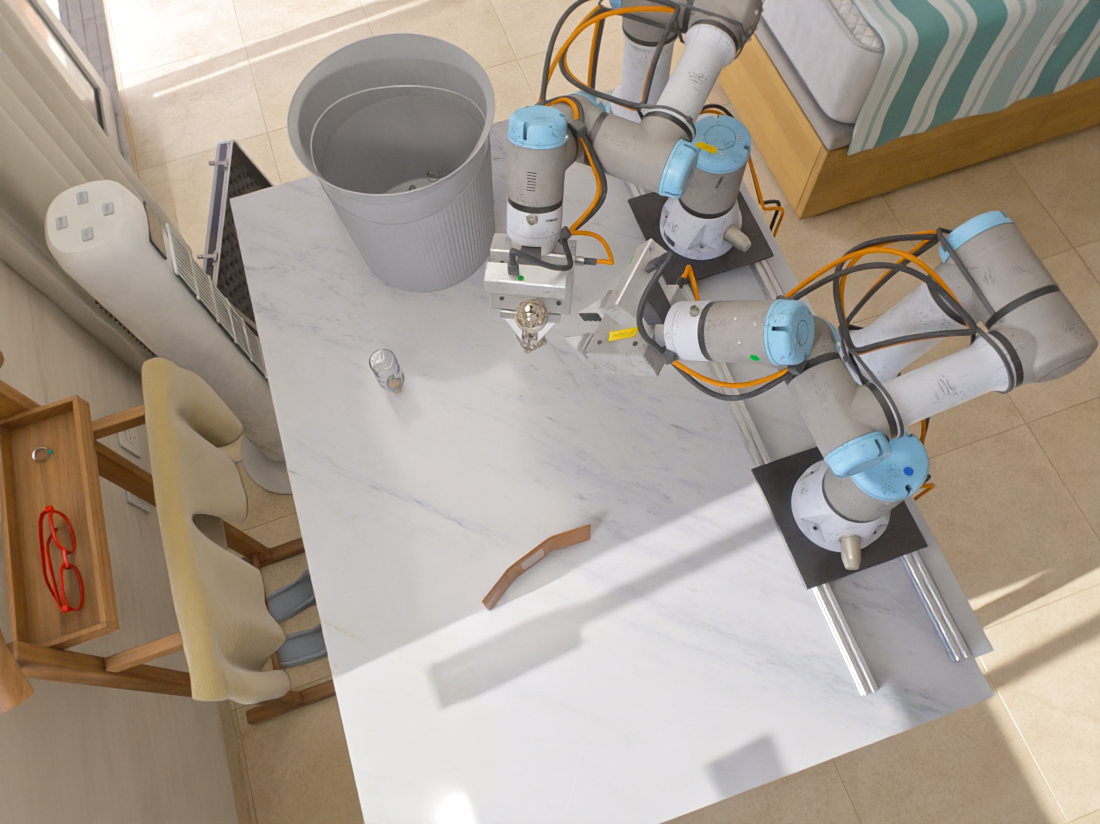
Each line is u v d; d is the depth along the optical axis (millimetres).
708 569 1102
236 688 1040
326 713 1759
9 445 1032
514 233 897
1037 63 1874
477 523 1139
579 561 1113
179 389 1192
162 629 1575
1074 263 2127
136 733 1353
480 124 1169
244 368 1528
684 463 1162
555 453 1175
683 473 1156
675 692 1042
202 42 2556
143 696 1417
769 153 2212
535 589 1100
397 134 1272
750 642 1062
